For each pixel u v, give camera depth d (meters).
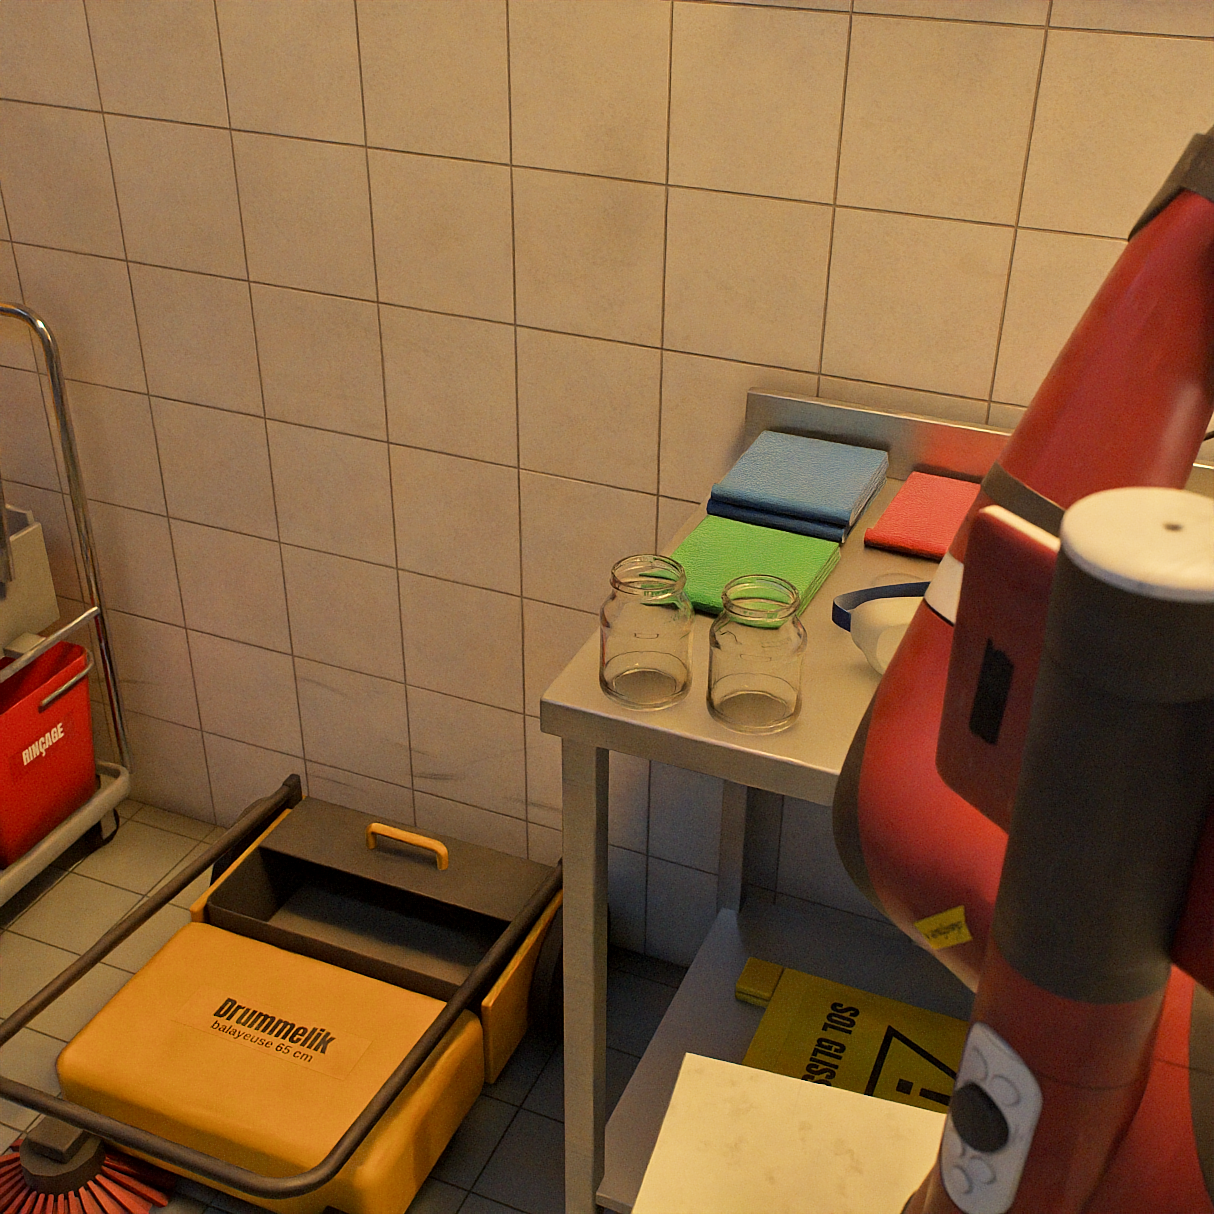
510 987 2.086
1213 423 1.659
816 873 2.177
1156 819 0.630
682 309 1.843
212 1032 1.985
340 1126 1.857
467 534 2.136
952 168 1.640
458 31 1.789
